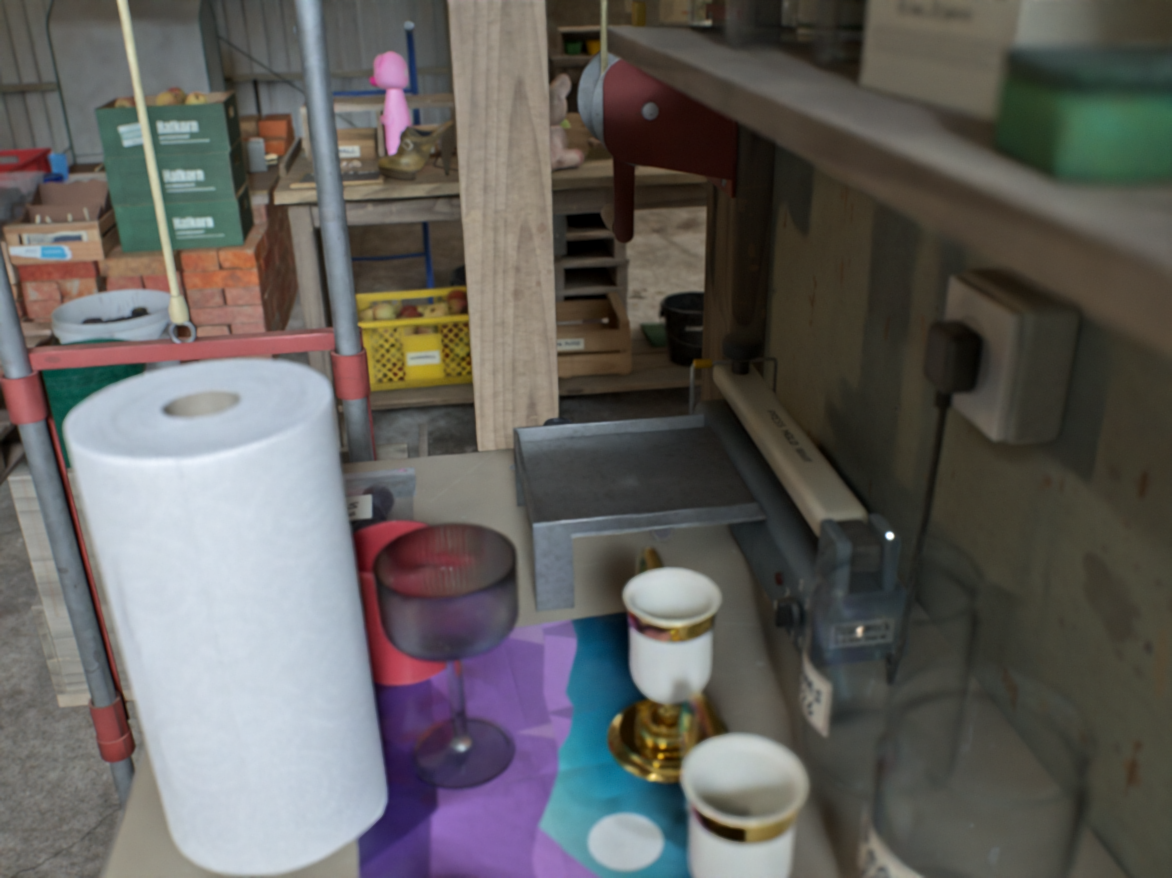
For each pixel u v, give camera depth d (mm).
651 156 1162
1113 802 636
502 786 697
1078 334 636
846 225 986
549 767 712
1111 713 632
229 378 610
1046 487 684
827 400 1072
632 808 677
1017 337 630
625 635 847
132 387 602
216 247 3611
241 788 602
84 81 4339
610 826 664
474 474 1113
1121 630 616
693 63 615
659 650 669
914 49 448
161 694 582
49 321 3566
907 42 453
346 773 638
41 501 1148
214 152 3480
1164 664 579
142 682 588
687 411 3393
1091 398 628
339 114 6182
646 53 738
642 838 654
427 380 3206
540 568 864
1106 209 269
